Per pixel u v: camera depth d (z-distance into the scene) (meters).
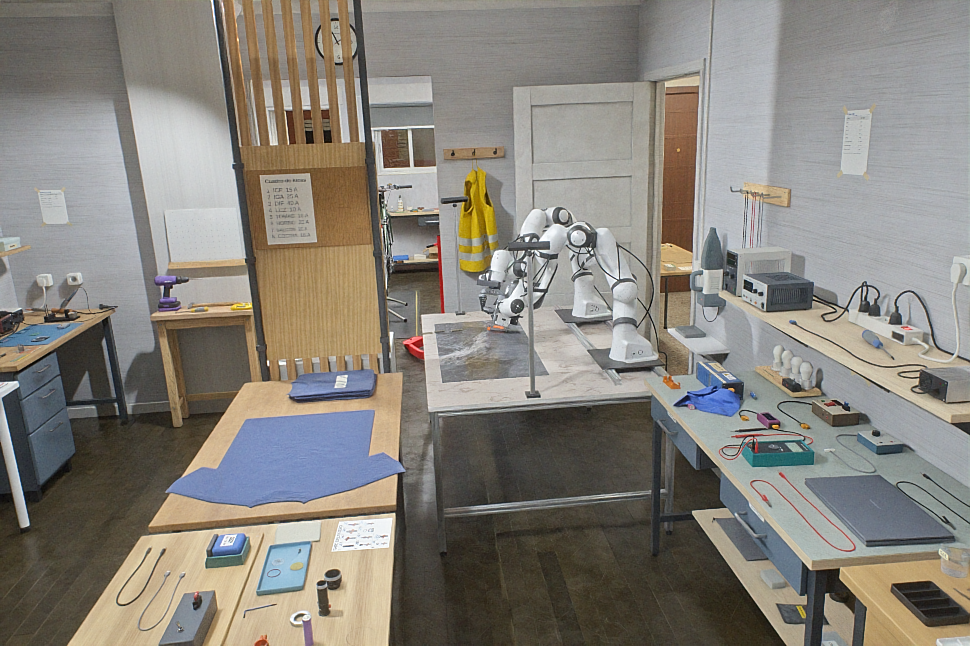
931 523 1.834
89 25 4.382
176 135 4.489
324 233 3.179
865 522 1.847
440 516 3.156
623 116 4.562
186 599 1.647
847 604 2.490
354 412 2.832
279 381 3.236
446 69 4.638
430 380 3.319
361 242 3.205
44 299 4.706
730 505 2.219
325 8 2.956
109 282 4.773
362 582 1.780
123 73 4.465
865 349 2.137
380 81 9.050
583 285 4.113
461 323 4.248
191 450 4.384
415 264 9.673
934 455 2.176
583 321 4.069
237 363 4.892
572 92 4.492
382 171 9.413
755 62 3.136
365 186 3.145
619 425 4.490
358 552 1.906
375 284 3.264
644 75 4.585
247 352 4.880
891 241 2.306
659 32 4.308
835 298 2.634
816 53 2.667
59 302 4.775
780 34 2.915
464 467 4.018
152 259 4.762
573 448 4.199
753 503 2.029
